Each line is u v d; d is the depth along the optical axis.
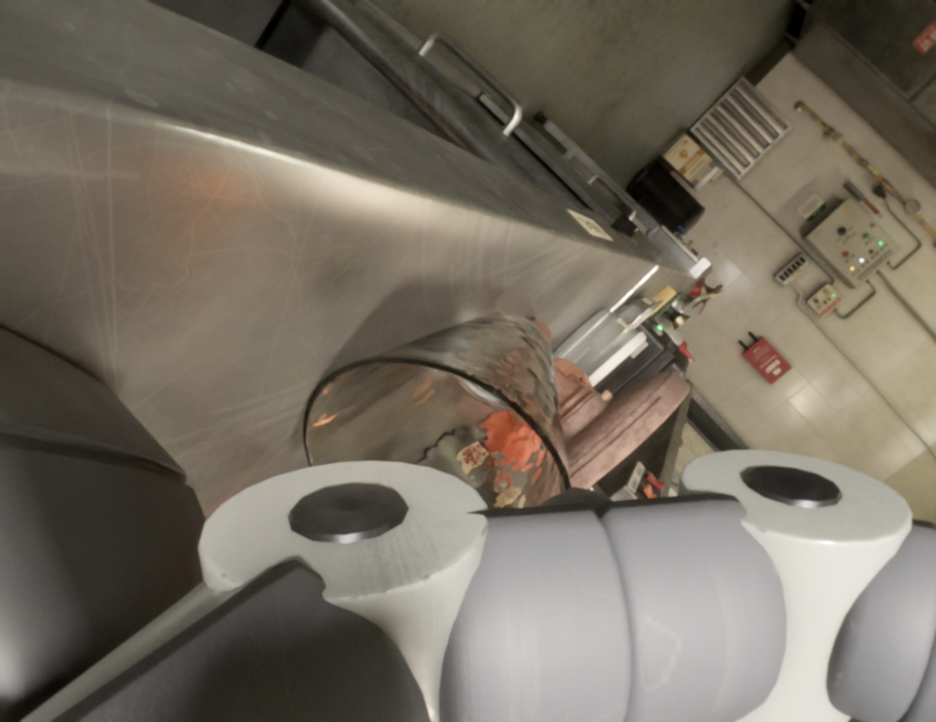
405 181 0.122
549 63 1.856
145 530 0.069
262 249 0.102
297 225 0.104
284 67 0.121
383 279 0.150
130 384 0.105
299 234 0.106
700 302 4.037
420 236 0.144
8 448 0.051
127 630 0.055
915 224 3.488
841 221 3.540
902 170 3.465
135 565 0.062
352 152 0.110
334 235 0.115
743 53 3.277
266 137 0.084
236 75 0.095
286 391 0.164
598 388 0.929
